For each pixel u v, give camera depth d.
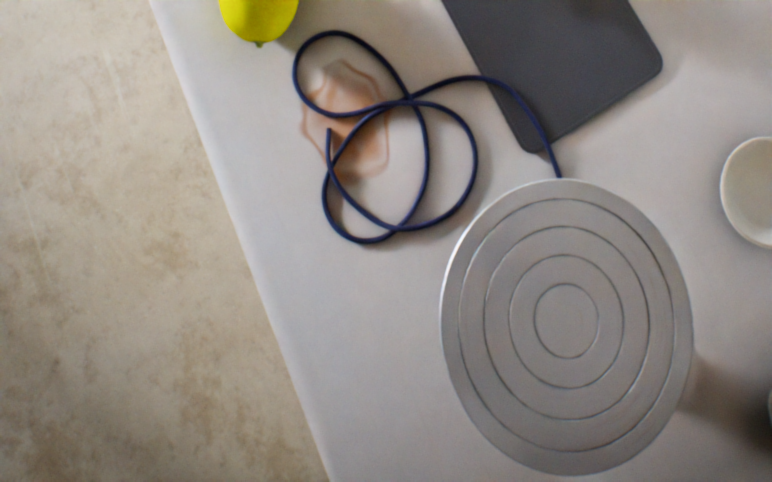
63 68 1.628
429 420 0.664
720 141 0.730
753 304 0.693
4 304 1.504
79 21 1.655
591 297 0.593
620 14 0.757
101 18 1.657
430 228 0.706
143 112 1.606
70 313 1.502
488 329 0.586
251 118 0.730
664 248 0.603
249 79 0.739
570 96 0.735
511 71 0.741
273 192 0.712
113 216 1.551
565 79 0.740
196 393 1.468
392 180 0.717
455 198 0.713
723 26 0.760
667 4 0.765
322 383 0.671
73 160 1.578
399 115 0.732
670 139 0.730
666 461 0.659
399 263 0.697
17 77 1.621
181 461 1.437
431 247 0.701
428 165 0.716
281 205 0.709
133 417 1.456
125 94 1.615
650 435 0.569
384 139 0.726
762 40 0.757
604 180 0.719
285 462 1.440
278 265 0.695
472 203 0.712
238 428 1.453
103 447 1.442
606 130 0.732
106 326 1.497
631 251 0.602
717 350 0.682
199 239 1.541
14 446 1.440
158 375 1.475
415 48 0.750
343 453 0.657
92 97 1.612
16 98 1.610
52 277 1.519
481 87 0.741
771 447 0.663
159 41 1.646
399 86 0.734
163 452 1.441
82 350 1.485
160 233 1.543
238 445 1.446
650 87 0.743
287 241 0.701
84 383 1.470
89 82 1.621
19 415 1.454
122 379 1.472
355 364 0.675
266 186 0.713
